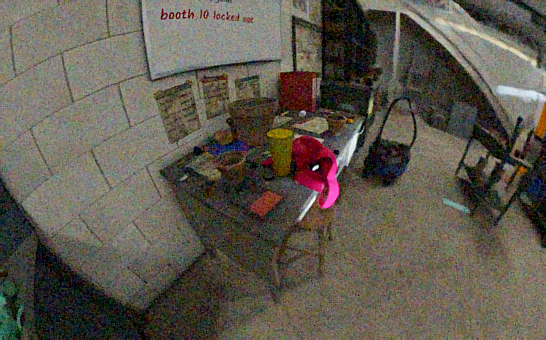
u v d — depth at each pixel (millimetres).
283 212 533
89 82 352
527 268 546
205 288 997
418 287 881
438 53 3022
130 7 336
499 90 2299
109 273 571
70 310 234
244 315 868
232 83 1000
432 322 658
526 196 1266
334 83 2012
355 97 1987
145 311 779
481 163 1474
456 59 2280
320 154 606
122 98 503
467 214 1301
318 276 1072
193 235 1085
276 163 647
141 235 741
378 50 4055
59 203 343
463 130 3043
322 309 887
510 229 968
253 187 629
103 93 422
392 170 1707
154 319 757
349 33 1564
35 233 224
